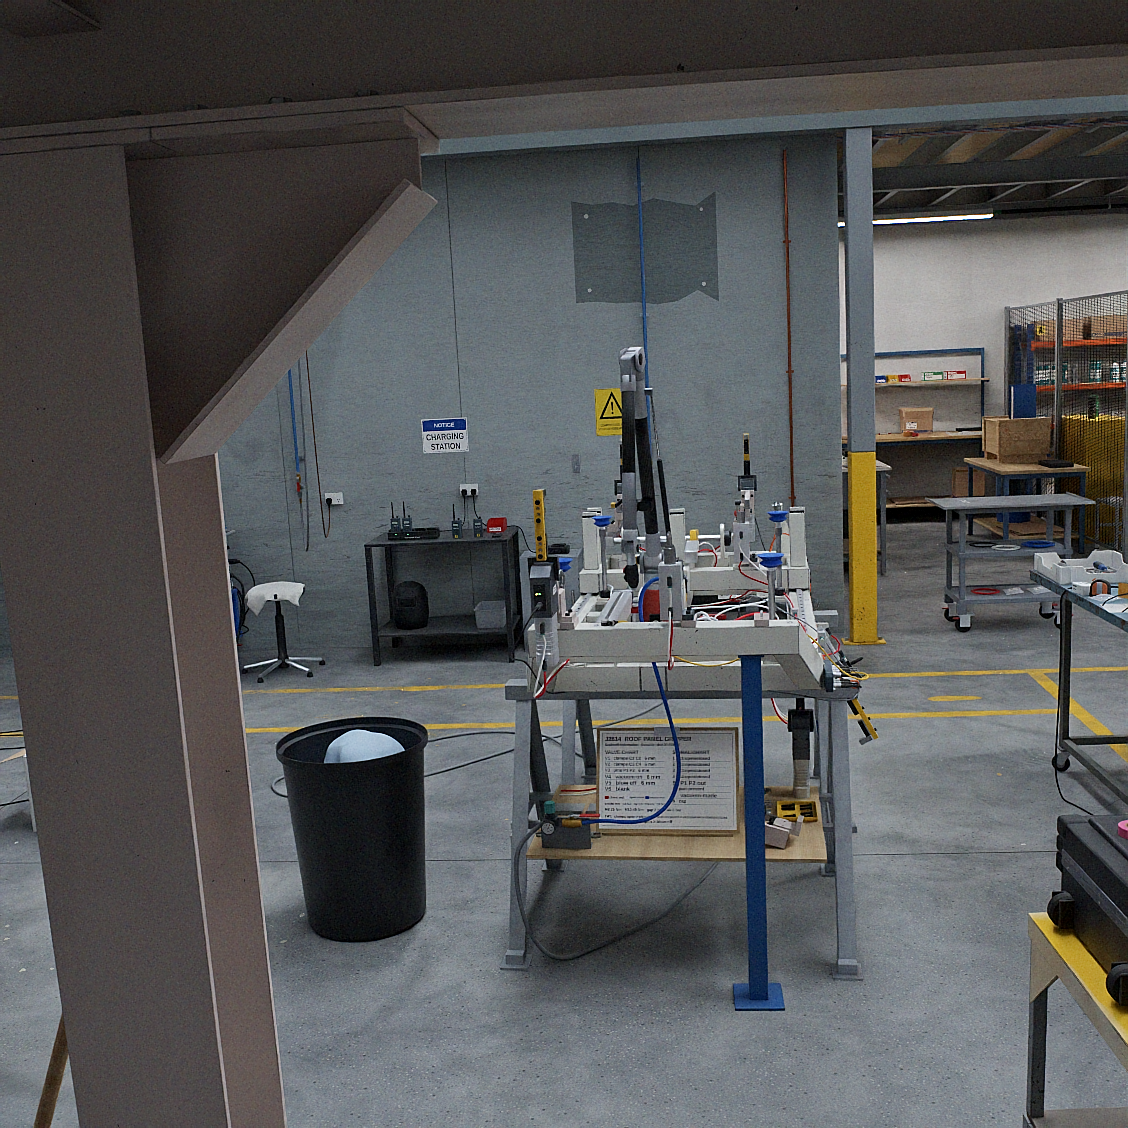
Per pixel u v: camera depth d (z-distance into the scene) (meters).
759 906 3.341
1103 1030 2.129
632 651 3.260
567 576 7.607
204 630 1.630
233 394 1.422
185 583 1.621
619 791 3.703
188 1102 1.538
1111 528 10.674
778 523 4.495
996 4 1.317
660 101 1.345
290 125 1.313
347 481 7.938
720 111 1.416
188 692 1.648
